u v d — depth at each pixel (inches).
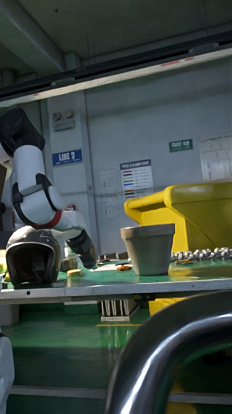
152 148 174.51
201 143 167.33
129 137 178.28
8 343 45.38
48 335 140.46
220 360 97.54
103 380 91.86
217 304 7.13
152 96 175.43
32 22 148.23
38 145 44.18
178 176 170.17
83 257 53.20
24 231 58.78
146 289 49.40
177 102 171.56
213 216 100.31
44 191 39.36
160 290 48.81
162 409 6.55
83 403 80.18
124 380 6.64
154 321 7.22
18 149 42.79
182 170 169.69
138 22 158.63
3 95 150.47
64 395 73.25
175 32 169.61
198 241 98.50
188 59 78.50
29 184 39.64
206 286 46.98
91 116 184.94
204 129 167.23
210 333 6.91
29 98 90.45
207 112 167.09
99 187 182.20
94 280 58.41
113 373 7.00
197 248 98.15
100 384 89.57
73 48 175.41
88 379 93.44
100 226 181.28
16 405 82.32
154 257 56.91
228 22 165.19
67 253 81.03
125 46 178.19
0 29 135.19
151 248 56.62
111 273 66.33
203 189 99.22
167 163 172.00
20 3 138.40
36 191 41.81
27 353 120.22
